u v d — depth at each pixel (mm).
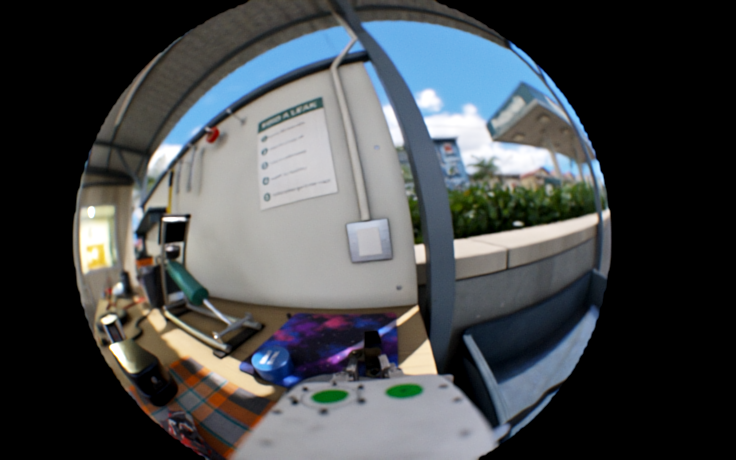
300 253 390
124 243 820
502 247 297
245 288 454
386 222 325
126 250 844
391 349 205
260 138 389
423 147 259
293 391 70
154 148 757
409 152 281
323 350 225
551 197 608
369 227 335
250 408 100
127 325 162
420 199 288
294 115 357
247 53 389
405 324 270
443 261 272
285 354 186
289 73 322
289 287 409
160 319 278
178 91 394
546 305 212
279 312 390
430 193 267
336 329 286
